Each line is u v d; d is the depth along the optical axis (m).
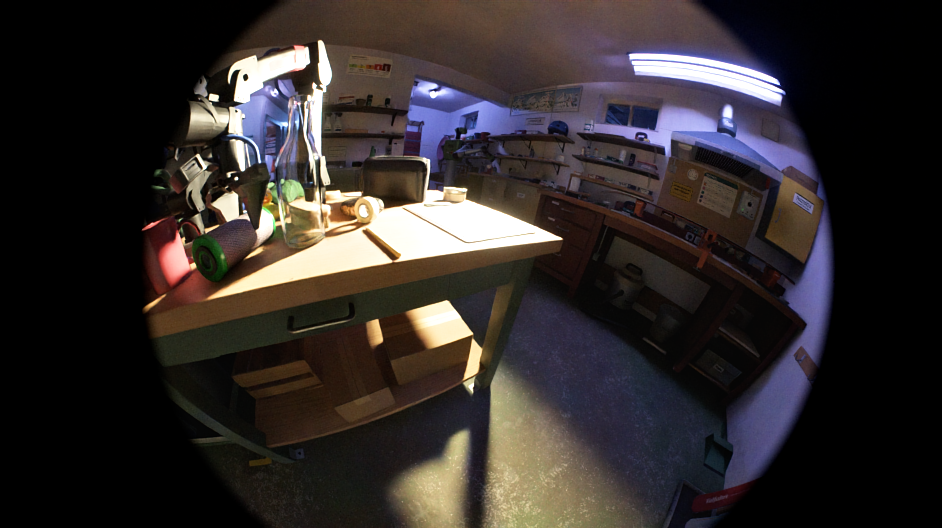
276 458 0.208
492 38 0.977
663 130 1.037
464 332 0.666
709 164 0.794
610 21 0.452
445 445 0.543
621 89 1.160
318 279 0.177
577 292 1.792
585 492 0.373
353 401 0.380
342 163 1.460
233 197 0.141
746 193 0.590
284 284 0.149
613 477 0.408
